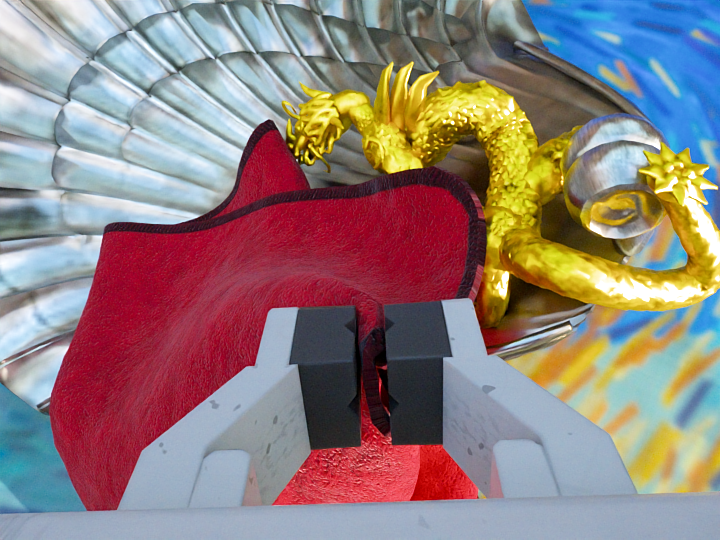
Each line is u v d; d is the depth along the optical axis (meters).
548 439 0.068
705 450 0.241
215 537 0.052
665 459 0.240
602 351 0.254
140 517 0.055
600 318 0.258
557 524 0.051
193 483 0.067
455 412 0.086
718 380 0.249
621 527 0.050
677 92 0.288
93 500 0.188
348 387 0.088
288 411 0.086
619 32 0.299
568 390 0.249
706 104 0.286
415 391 0.088
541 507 0.053
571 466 0.065
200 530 0.053
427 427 0.092
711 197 0.272
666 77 0.291
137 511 0.056
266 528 0.053
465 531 0.051
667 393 0.248
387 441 0.118
